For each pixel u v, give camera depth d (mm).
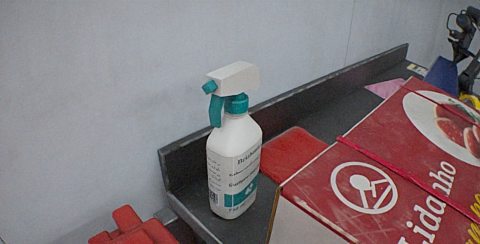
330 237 266
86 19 280
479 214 249
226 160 382
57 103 303
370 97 885
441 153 355
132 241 317
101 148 385
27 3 212
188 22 391
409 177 306
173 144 471
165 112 445
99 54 318
